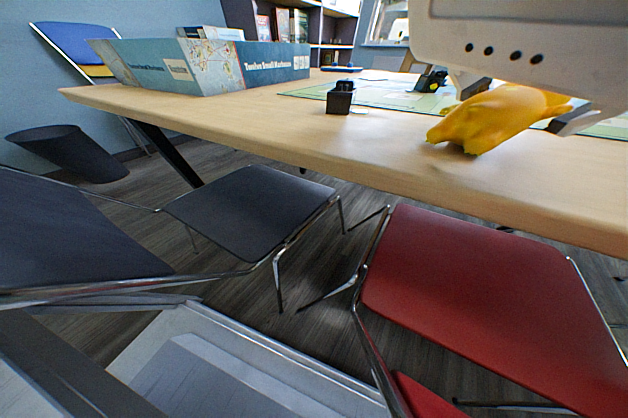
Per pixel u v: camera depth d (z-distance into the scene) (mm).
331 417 350
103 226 236
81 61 981
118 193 1139
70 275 123
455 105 154
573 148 157
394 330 598
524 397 485
